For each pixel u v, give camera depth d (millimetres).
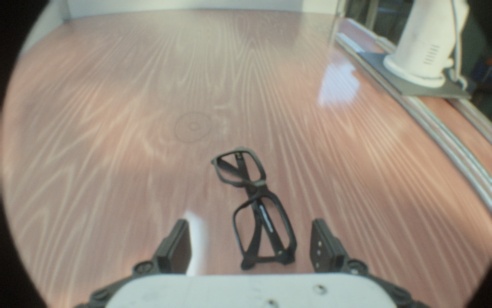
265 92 379
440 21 321
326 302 68
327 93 390
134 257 180
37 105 326
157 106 333
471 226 215
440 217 223
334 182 250
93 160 251
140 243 189
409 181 257
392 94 402
